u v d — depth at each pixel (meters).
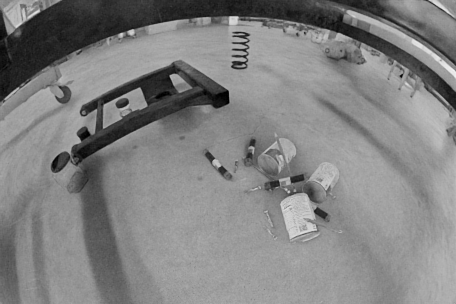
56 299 0.197
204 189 0.465
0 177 0.420
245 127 0.645
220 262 0.338
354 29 0.717
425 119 0.949
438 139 0.726
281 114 0.712
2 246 0.206
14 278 0.159
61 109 0.839
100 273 0.288
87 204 0.411
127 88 0.751
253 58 1.286
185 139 0.598
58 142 0.603
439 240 0.241
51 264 0.261
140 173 0.497
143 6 0.367
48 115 0.810
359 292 0.248
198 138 0.601
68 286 0.238
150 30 2.788
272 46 1.722
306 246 0.354
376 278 0.258
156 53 1.497
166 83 0.819
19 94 0.555
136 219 0.398
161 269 0.319
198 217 0.411
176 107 0.590
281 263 0.331
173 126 0.648
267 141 0.595
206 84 0.610
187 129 0.635
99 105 0.655
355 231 0.363
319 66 1.319
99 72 1.278
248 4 0.524
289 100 0.803
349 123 0.701
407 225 0.336
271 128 0.644
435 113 1.261
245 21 4.891
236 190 0.464
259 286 0.299
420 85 1.939
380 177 0.482
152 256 0.338
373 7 0.158
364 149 0.581
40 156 0.540
